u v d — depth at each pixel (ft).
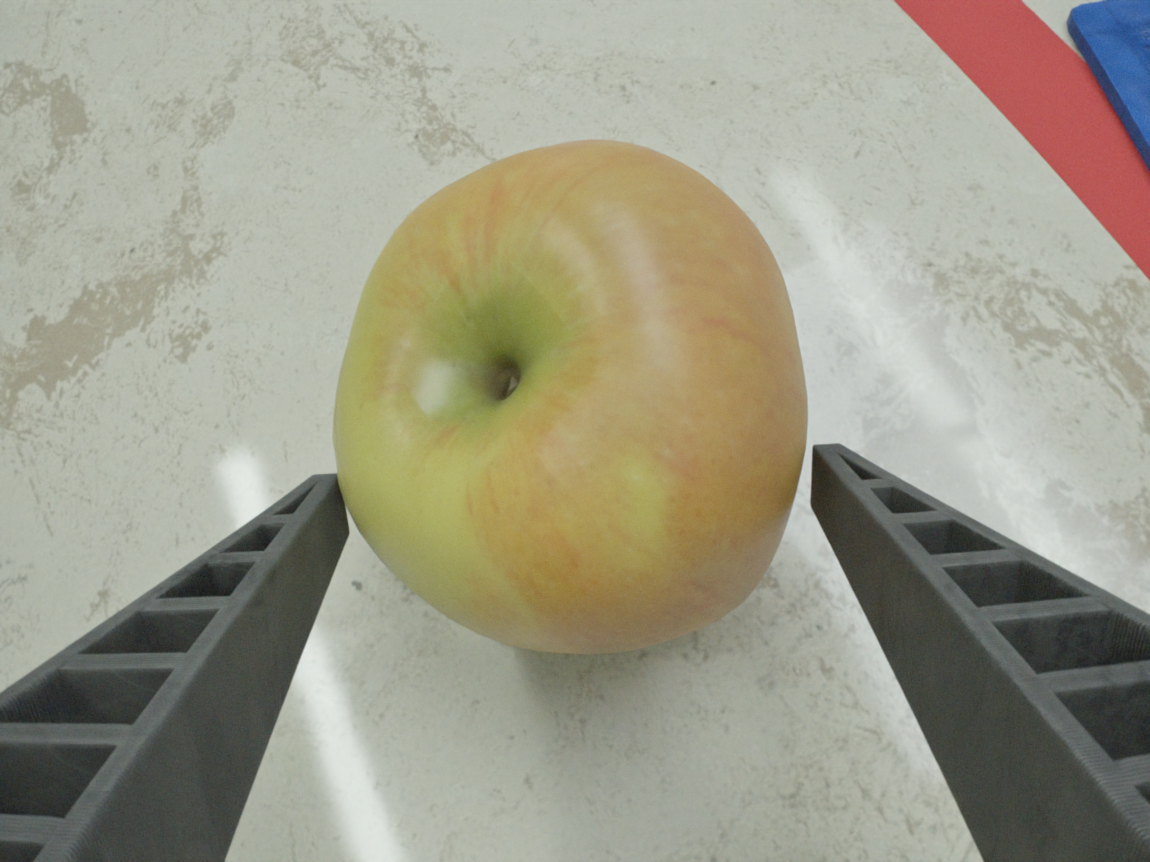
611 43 0.670
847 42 0.636
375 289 0.391
